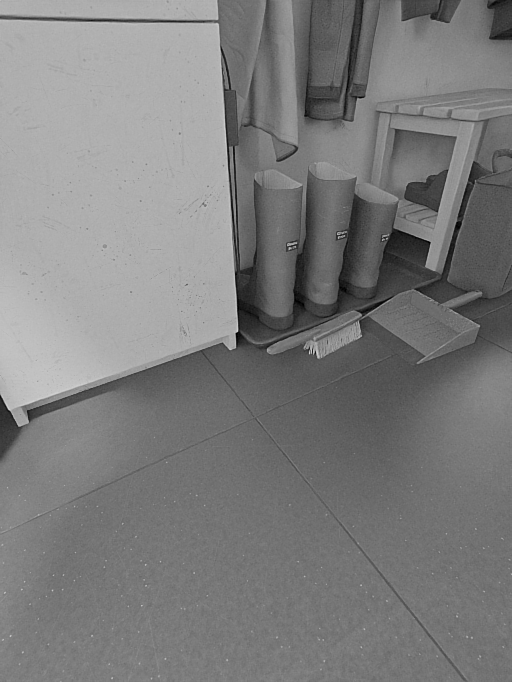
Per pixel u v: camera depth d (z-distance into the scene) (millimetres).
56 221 633
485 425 762
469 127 1029
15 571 572
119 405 833
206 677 469
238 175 1140
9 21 506
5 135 554
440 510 625
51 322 705
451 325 1020
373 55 1176
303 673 469
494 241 1054
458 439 736
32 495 668
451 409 797
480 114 998
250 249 1281
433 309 1058
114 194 656
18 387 733
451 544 583
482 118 1009
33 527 623
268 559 571
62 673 478
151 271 753
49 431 781
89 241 672
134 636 503
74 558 582
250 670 473
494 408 797
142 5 562
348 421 778
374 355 945
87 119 591
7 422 805
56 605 535
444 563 562
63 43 539
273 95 945
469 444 726
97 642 500
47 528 621
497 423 765
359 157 1325
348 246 1126
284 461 706
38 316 689
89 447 745
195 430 770
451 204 1131
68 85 562
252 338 956
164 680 468
